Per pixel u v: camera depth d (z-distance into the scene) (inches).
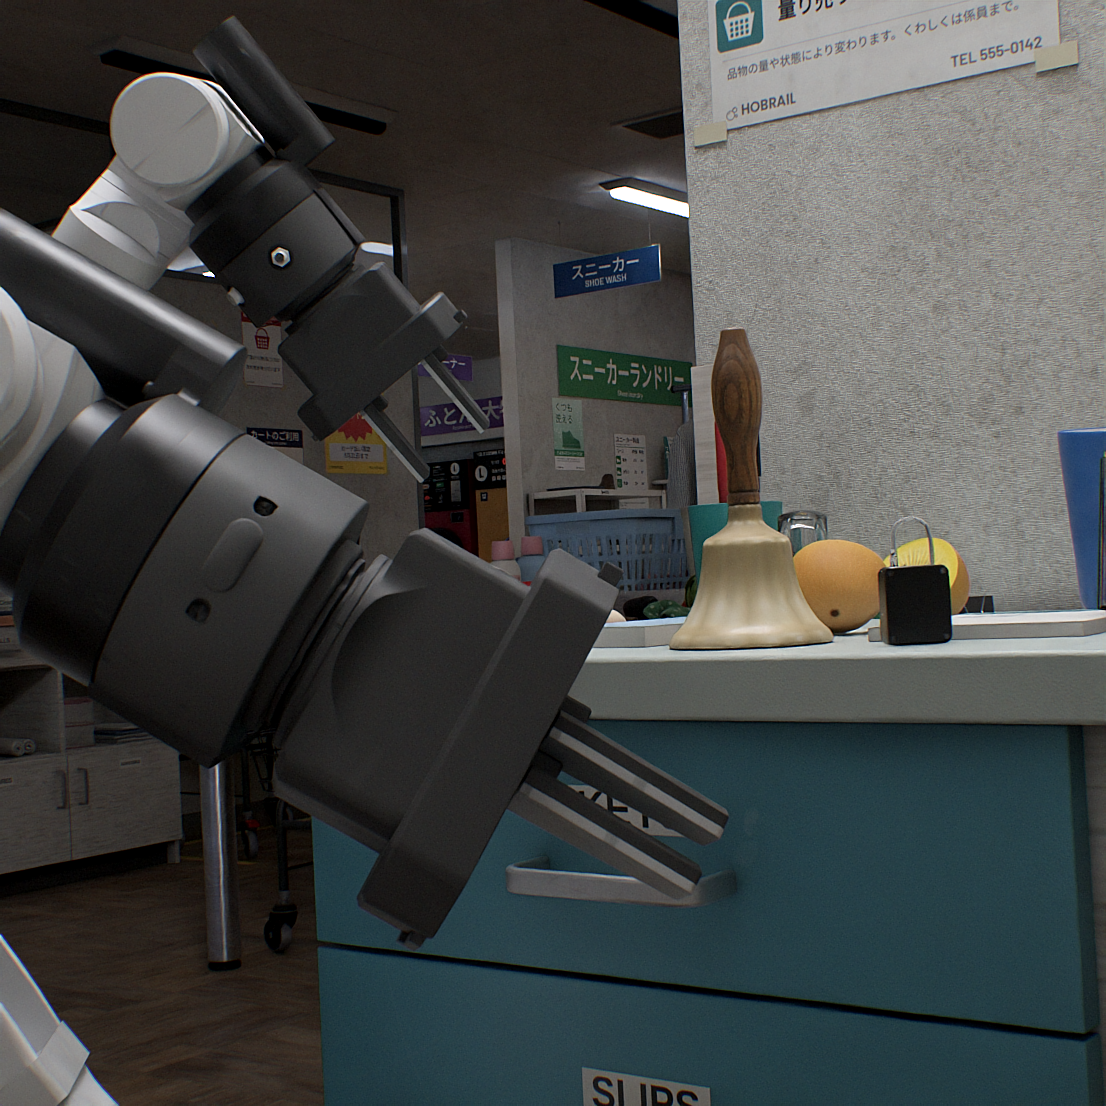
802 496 50.94
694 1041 31.90
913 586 30.61
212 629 18.28
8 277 19.94
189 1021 140.92
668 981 32.23
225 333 256.29
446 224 322.06
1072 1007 27.57
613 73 230.59
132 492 18.36
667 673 31.25
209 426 19.36
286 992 149.41
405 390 288.17
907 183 48.82
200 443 18.99
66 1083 29.71
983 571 47.55
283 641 18.78
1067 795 27.59
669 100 245.15
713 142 52.63
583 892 31.60
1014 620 32.51
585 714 20.08
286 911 164.64
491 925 34.80
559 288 324.92
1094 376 45.63
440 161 273.83
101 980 157.82
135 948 171.52
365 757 18.76
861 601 36.18
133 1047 133.63
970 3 47.61
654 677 31.42
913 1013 29.74
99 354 20.02
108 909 193.96
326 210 41.16
